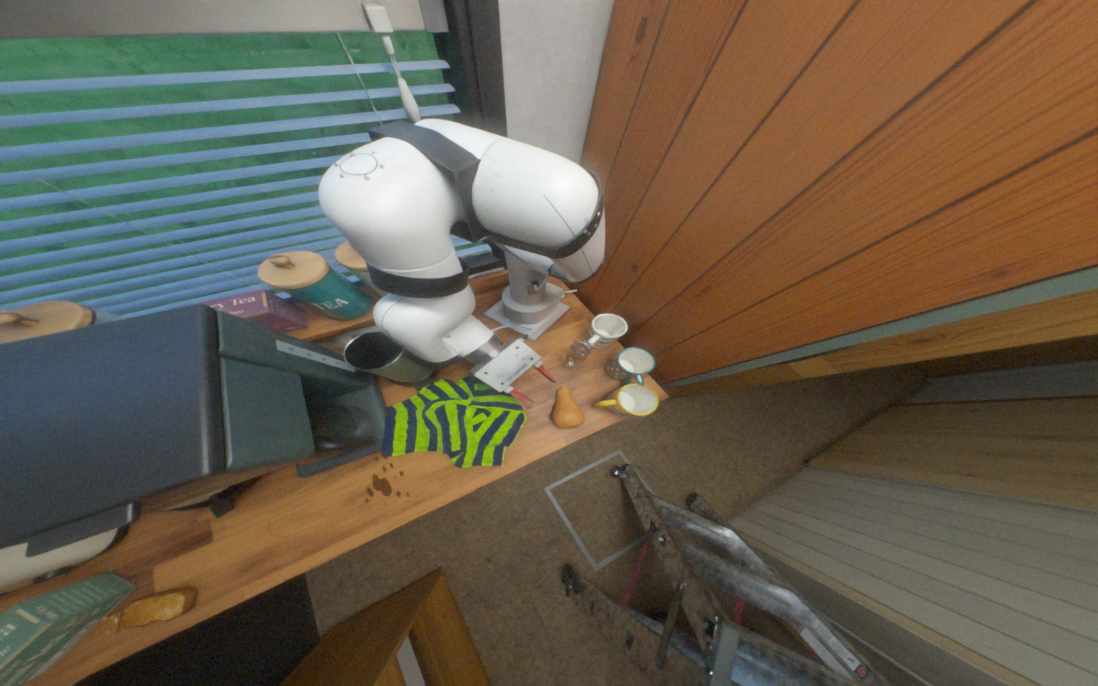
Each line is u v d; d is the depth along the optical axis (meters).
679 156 0.286
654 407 0.446
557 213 0.169
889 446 1.192
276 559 0.386
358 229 0.154
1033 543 0.654
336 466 0.424
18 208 0.237
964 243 0.169
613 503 1.200
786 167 0.219
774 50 0.190
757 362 0.350
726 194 0.268
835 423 1.465
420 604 0.805
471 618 0.986
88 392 0.203
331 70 0.239
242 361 0.261
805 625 0.627
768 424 1.435
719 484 1.271
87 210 0.266
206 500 0.392
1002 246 0.158
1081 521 0.658
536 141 0.360
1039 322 0.339
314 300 0.369
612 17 0.266
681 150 0.281
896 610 0.640
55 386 0.204
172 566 0.375
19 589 0.353
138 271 0.328
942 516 0.812
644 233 0.387
